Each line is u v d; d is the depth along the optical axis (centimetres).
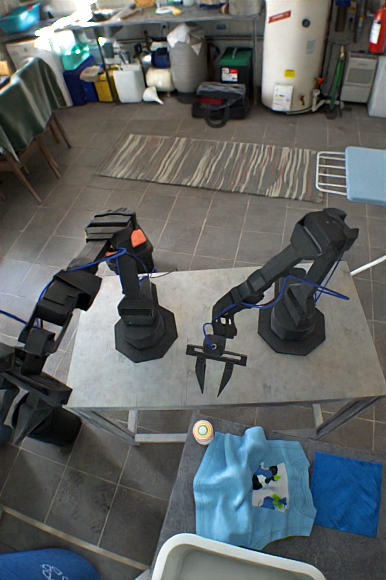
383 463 73.4
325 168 273.2
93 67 367.4
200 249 235.9
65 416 155.4
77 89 371.7
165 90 373.9
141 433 168.0
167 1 313.5
